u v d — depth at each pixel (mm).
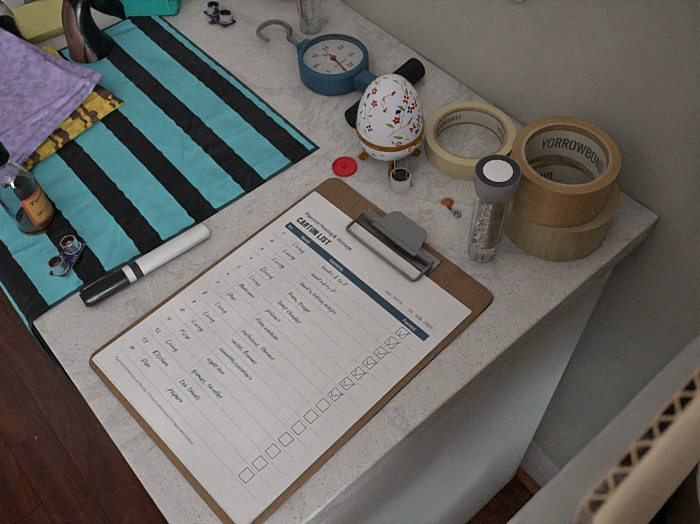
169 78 872
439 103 829
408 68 825
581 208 634
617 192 677
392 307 662
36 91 818
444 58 852
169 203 753
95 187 770
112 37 923
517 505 1317
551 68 725
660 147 672
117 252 717
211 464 580
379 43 898
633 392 935
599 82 686
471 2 762
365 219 724
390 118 698
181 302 674
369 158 782
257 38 913
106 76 878
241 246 711
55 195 766
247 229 729
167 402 614
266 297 674
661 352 843
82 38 871
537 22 705
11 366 1529
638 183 720
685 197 683
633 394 938
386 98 691
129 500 1350
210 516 561
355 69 826
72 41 873
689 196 678
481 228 650
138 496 1354
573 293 678
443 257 695
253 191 760
